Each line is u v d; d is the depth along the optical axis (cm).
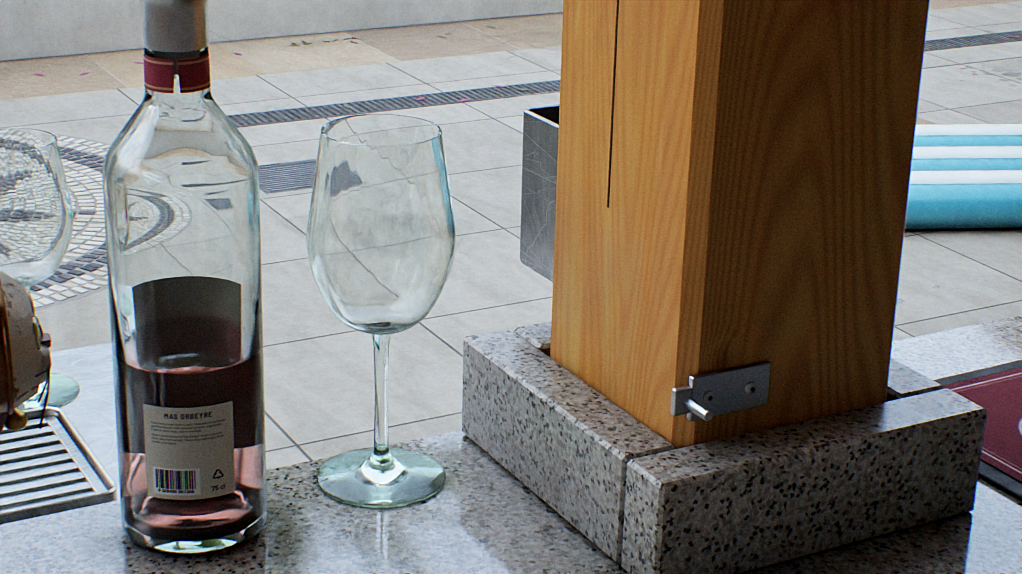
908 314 383.5
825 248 90.3
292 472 99.3
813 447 89.9
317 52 596.3
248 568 89.3
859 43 87.1
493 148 494.5
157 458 88.0
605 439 90.1
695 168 85.4
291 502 96.0
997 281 404.5
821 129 87.7
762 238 88.1
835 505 91.6
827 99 87.3
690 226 86.4
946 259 417.7
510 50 607.0
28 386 71.7
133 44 591.8
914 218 431.9
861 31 86.9
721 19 82.7
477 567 90.0
